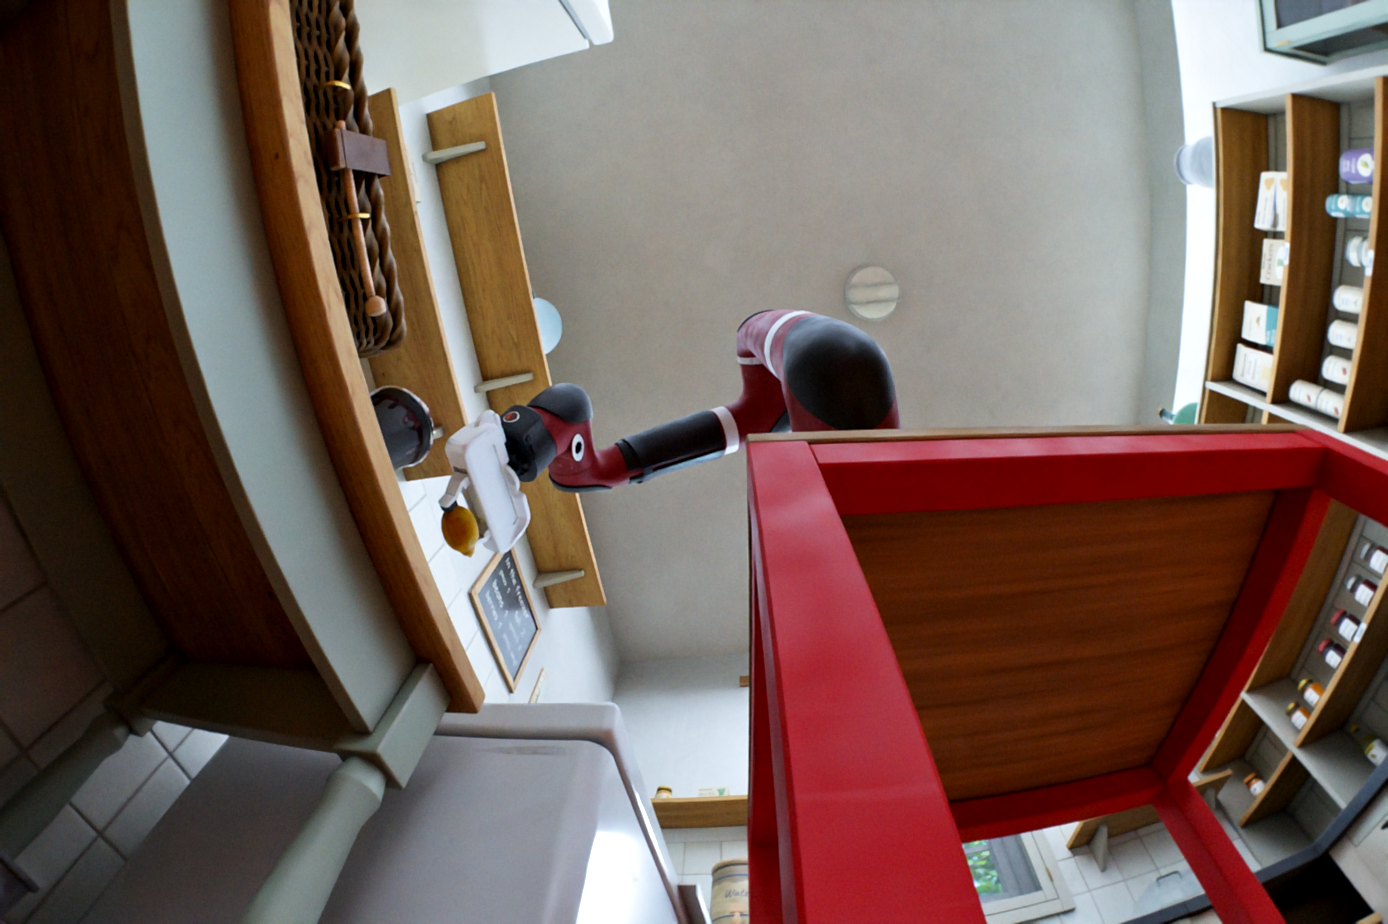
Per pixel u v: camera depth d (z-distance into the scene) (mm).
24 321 370
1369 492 206
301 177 329
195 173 265
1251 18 1014
